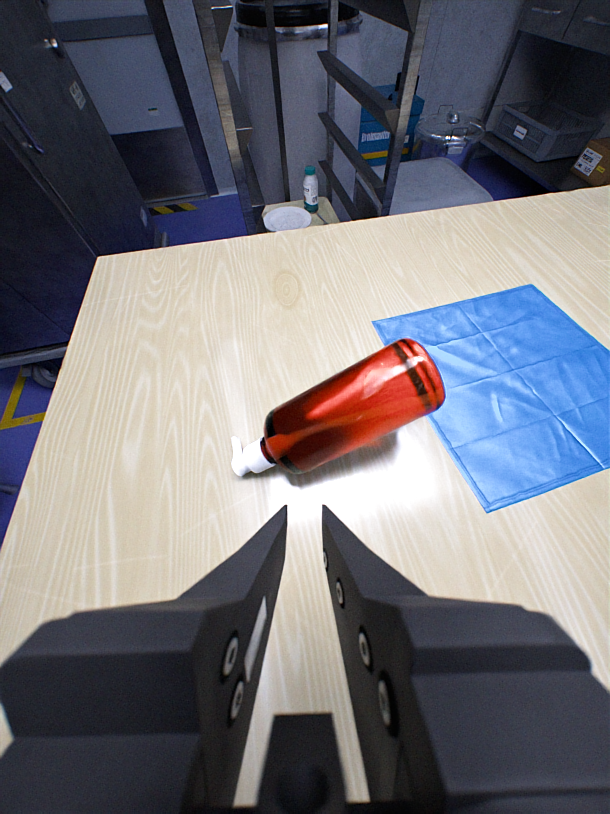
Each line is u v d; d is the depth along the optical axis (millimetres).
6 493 1053
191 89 1719
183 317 384
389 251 446
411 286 402
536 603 214
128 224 1126
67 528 251
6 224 733
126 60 1572
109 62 1565
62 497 265
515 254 433
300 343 354
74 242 805
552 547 232
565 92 2062
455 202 850
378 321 368
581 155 1746
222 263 444
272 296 401
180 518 252
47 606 222
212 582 66
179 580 228
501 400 303
